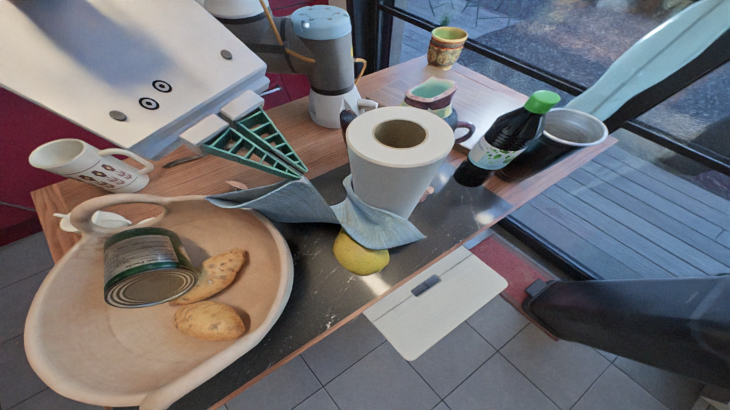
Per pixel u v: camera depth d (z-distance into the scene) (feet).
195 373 0.537
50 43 0.322
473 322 3.173
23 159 2.712
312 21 1.018
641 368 2.932
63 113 0.336
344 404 2.723
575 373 2.898
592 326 2.249
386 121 0.571
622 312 1.986
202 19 0.404
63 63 0.330
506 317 3.208
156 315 0.941
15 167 2.735
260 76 0.491
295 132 1.586
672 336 1.622
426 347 1.807
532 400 2.761
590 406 2.739
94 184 1.168
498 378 2.864
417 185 0.623
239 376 0.901
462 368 2.911
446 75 1.808
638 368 2.932
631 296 2.095
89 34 0.339
